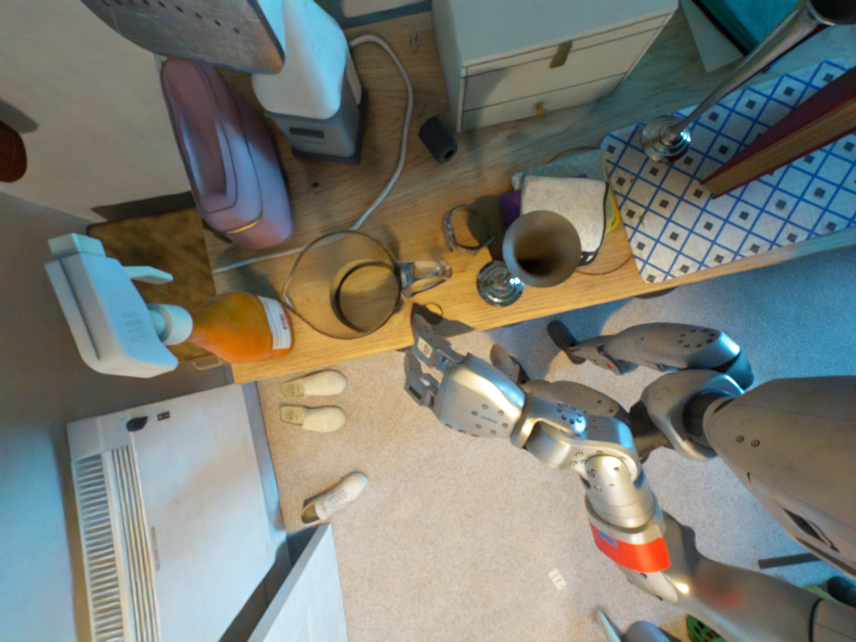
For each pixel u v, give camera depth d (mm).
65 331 706
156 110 542
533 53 338
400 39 445
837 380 373
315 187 438
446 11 352
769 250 435
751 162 375
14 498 588
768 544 1254
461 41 330
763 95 440
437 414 341
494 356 404
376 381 1274
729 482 1261
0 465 581
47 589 607
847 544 294
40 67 457
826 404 347
